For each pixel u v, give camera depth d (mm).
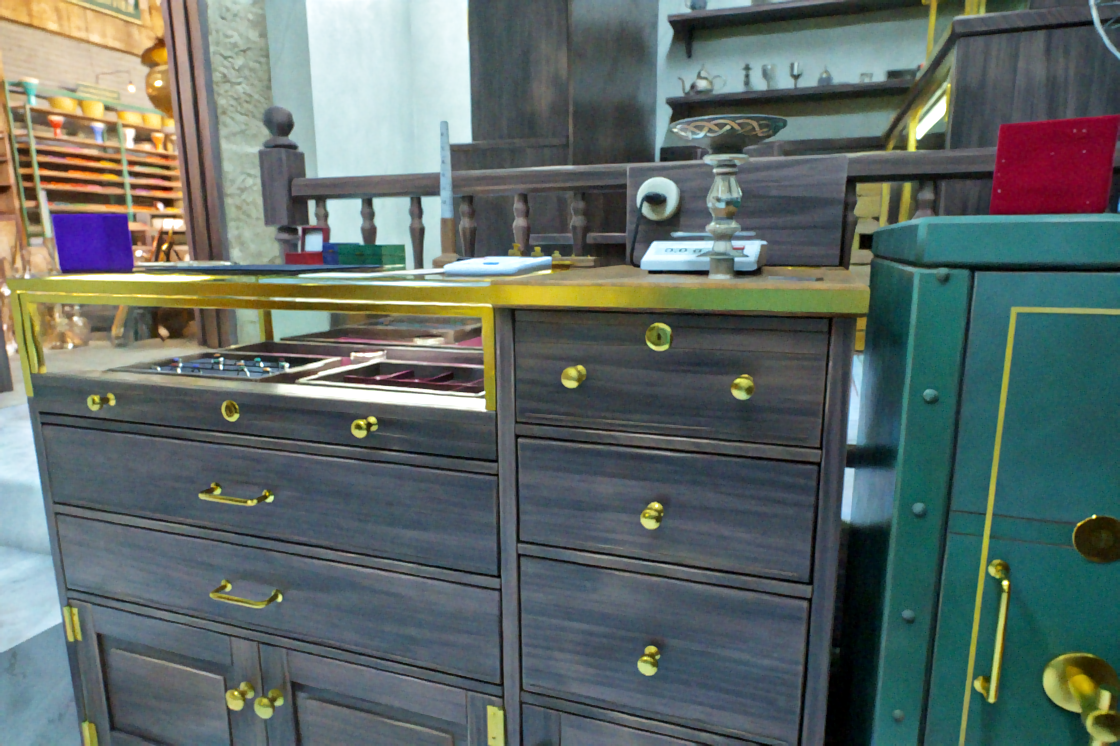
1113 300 578
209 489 945
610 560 778
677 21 3388
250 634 991
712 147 728
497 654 853
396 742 939
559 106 2437
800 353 669
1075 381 598
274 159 1466
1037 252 589
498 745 870
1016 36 1152
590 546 783
